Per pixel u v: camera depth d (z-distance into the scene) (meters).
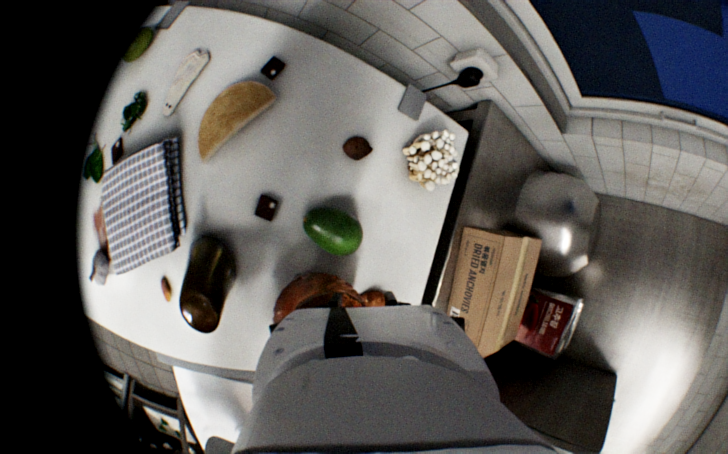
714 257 0.538
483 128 0.601
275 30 0.196
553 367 0.842
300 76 0.267
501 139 0.667
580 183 0.743
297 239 0.335
